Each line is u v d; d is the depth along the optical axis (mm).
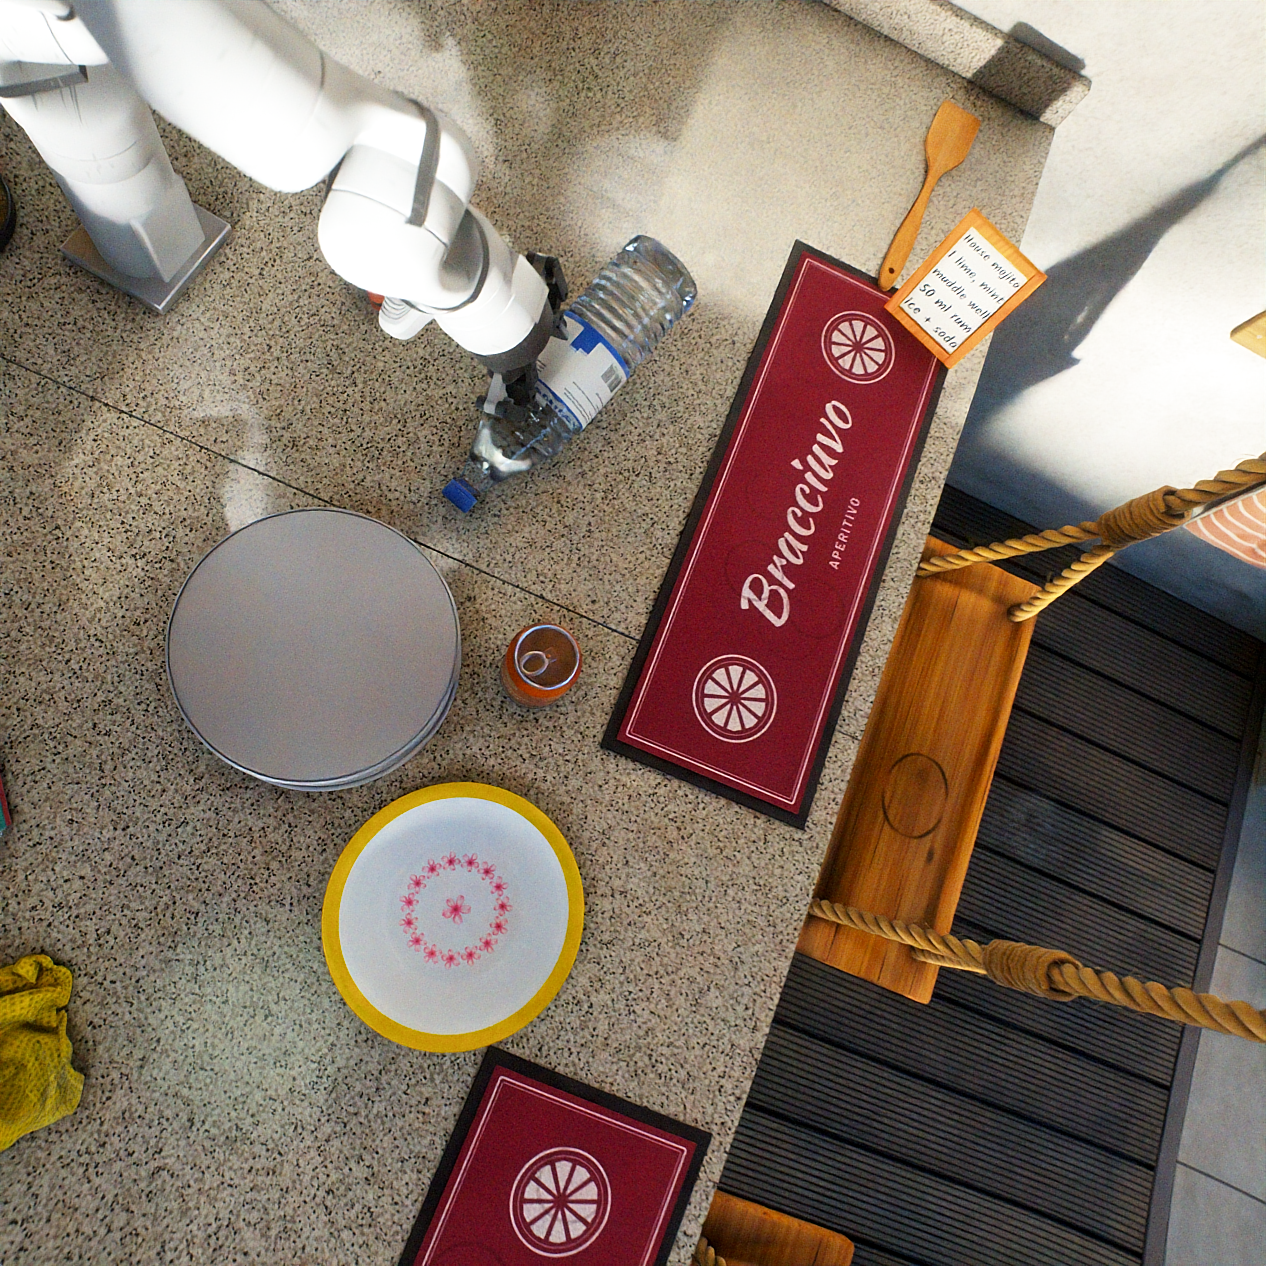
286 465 901
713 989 883
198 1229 754
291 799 839
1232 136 1146
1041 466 1945
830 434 1032
